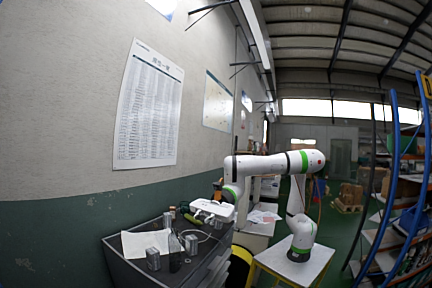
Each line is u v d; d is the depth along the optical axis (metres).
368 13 4.003
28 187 0.277
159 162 0.943
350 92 10.402
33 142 0.312
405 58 4.775
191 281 0.466
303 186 0.856
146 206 0.840
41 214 0.306
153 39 0.809
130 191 0.741
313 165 0.669
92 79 0.523
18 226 0.192
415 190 0.566
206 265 0.586
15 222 0.185
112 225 0.616
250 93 3.215
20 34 0.164
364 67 8.948
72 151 0.468
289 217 0.859
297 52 10.580
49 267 0.249
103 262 0.516
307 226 0.664
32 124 0.306
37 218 0.285
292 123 7.943
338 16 5.695
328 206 3.227
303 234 0.658
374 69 8.430
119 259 0.458
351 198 2.759
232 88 2.141
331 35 7.508
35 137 0.320
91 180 0.544
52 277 0.235
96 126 0.569
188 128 1.225
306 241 0.641
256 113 3.894
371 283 0.484
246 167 0.707
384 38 4.888
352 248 1.010
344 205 2.811
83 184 0.506
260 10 6.309
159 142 0.939
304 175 0.856
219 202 0.677
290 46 10.162
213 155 1.661
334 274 0.993
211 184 1.646
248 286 0.714
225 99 1.901
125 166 0.715
